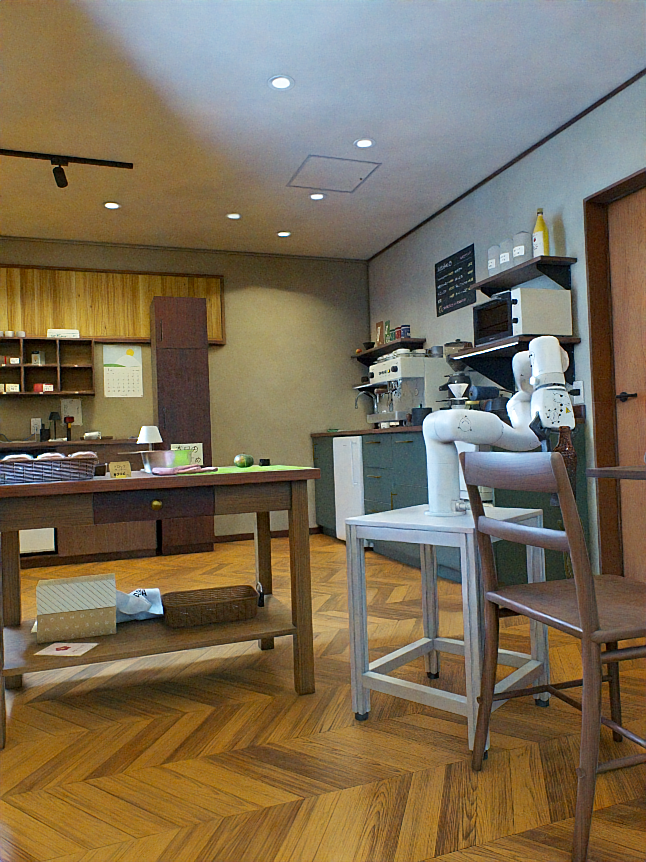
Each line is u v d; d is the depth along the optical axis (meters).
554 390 1.585
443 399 4.346
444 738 1.750
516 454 1.344
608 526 3.319
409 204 4.557
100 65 2.773
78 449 4.625
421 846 1.292
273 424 5.592
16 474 1.836
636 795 1.445
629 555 3.295
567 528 1.245
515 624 2.770
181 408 4.867
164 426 4.778
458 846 1.288
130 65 2.781
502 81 3.017
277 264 5.646
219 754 1.707
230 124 3.324
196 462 2.492
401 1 2.439
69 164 3.719
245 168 3.860
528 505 3.251
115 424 5.146
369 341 5.928
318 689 2.127
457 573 3.603
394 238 5.318
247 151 3.637
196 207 4.461
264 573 2.558
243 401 5.507
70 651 1.924
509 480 1.365
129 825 1.402
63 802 1.504
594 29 2.655
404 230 5.123
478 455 1.491
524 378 1.718
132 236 5.022
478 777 1.544
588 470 1.853
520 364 1.696
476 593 1.622
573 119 3.391
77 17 2.461
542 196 3.654
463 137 3.567
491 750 1.674
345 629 2.790
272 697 2.075
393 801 1.456
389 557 4.429
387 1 2.436
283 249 5.506
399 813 1.409
